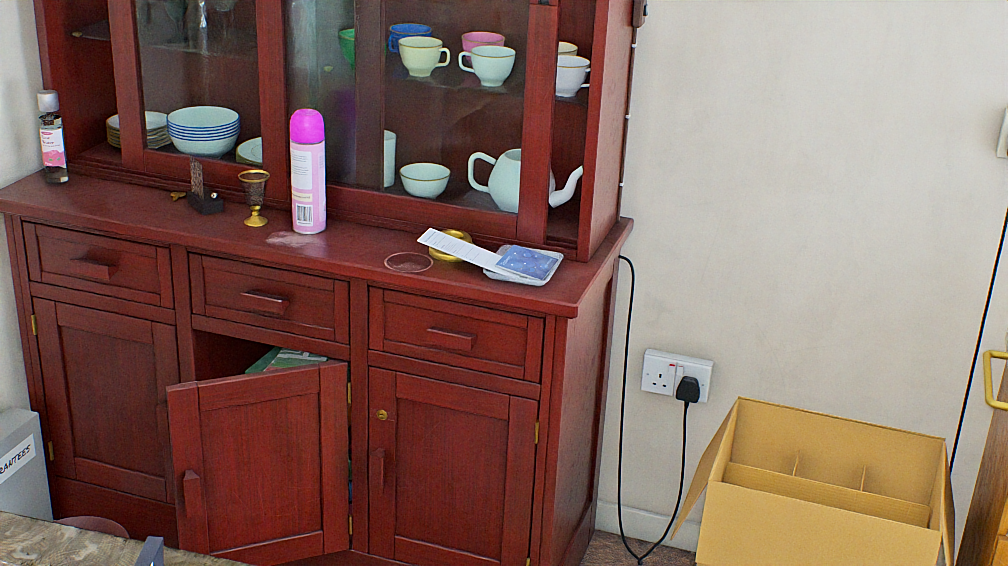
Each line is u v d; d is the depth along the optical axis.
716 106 2.404
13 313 2.657
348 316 2.336
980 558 2.233
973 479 2.544
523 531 2.406
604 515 2.855
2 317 2.624
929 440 2.349
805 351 2.549
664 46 2.390
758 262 2.505
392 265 2.258
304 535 2.507
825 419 2.404
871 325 2.482
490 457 2.370
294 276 2.338
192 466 2.336
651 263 2.581
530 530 2.405
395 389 2.369
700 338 2.614
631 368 2.695
